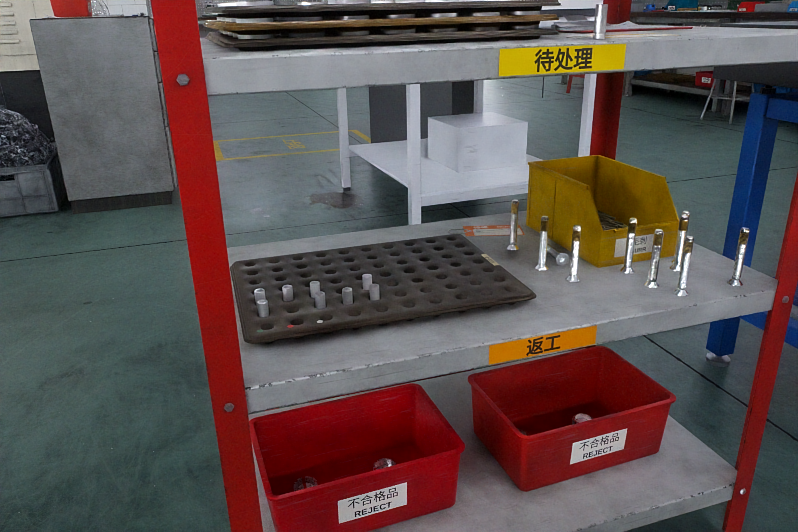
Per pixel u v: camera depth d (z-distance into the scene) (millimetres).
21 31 3423
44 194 3122
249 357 808
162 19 583
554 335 859
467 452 1191
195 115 620
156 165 3167
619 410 1272
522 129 2827
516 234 1136
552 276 1027
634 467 1143
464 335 850
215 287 685
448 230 1242
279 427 1112
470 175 2741
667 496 1075
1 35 3401
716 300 935
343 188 3428
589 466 1118
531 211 1240
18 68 3479
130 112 3048
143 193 3194
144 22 2937
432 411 1116
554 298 951
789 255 944
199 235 661
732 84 5375
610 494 1082
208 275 678
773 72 1356
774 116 1449
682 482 1105
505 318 893
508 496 1082
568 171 1253
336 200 3264
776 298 967
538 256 1109
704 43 776
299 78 641
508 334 850
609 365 1287
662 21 6013
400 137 4083
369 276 937
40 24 2814
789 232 928
